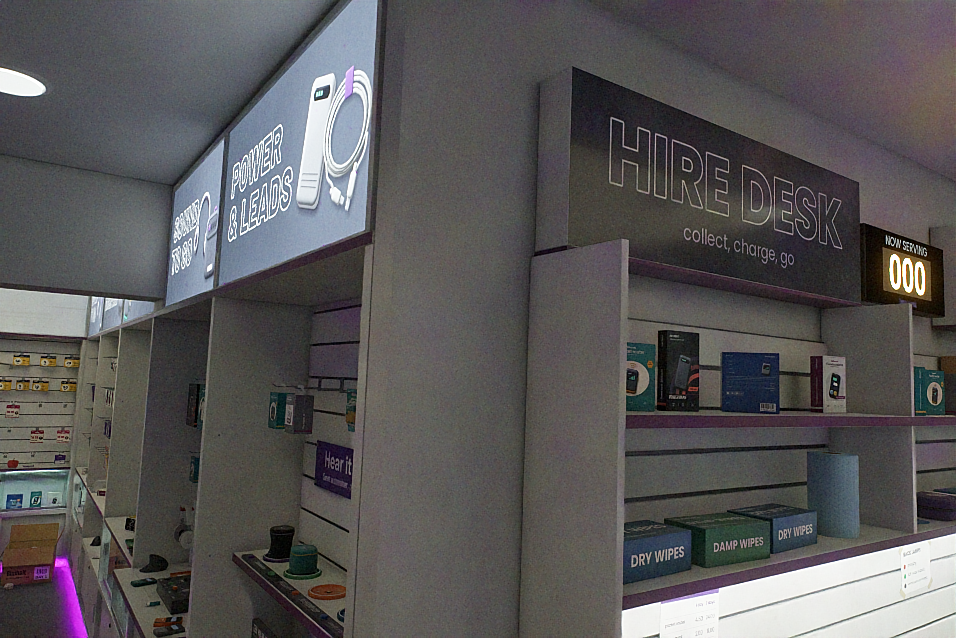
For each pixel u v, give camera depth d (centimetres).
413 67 121.2
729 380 149.9
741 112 179.4
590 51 147.6
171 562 319.4
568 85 130.3
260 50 176.3
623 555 116.9
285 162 174.0
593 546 113.0
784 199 170.7
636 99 140.4
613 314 113.8
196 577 214.3
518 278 132.4
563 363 123.1
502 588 126.0
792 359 182.8
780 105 190.6
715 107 172.8
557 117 132.2
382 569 112.2
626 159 137.6
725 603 160.3
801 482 183.8
